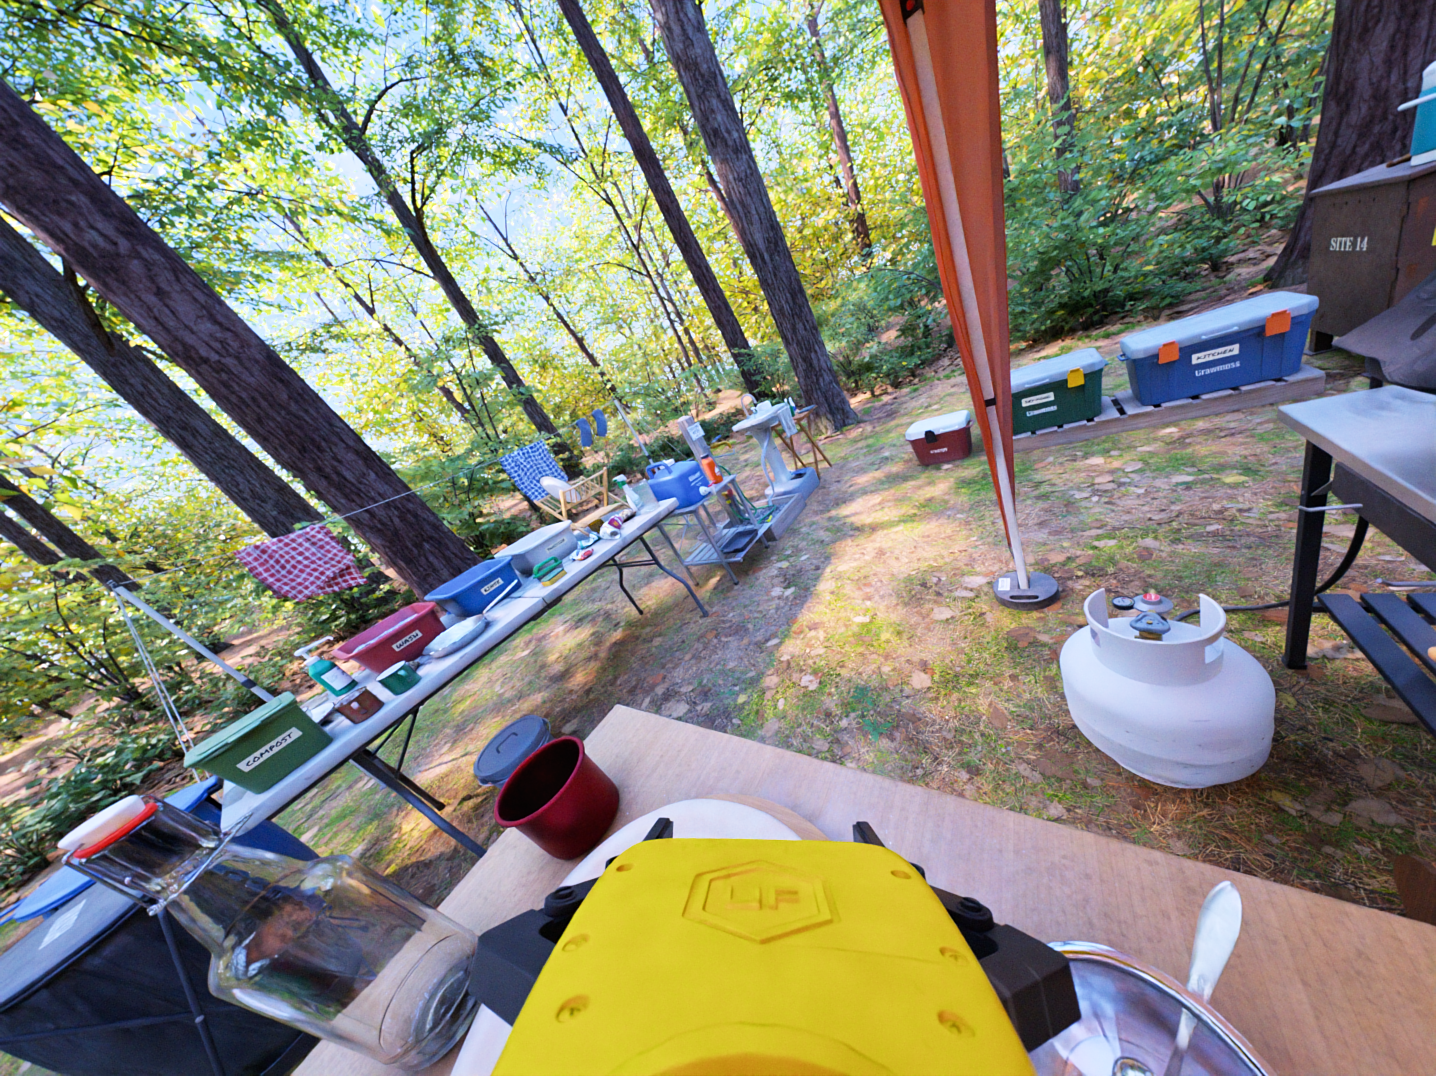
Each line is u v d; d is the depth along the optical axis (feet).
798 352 15.834
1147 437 7.003
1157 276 15.103
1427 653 2.370
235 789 3.661
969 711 3.942
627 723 1.688
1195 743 2.423
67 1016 2.614
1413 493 1.670
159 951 2.879
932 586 5.801
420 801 4.342
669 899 0.340
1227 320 6.359
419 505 13.153
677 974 0.255
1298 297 5.967
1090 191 24.683
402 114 24.540
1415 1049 0.510
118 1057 2.732
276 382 10.796
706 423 34.591
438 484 22.413
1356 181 5.732
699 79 12.199
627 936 0.296
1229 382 6.595
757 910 0.327
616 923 0.313
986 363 3.770
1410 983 0.549
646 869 0.396
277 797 3.303
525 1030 0.228
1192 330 6.583
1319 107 18.507
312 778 3.462
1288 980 0.586
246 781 3.297
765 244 14.127
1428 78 4.715
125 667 22.219
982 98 2.986
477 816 5.403
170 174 17.692
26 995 2.510
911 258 49.215
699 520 7.726
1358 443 2.007
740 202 13.617
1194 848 2.556
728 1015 0.225
